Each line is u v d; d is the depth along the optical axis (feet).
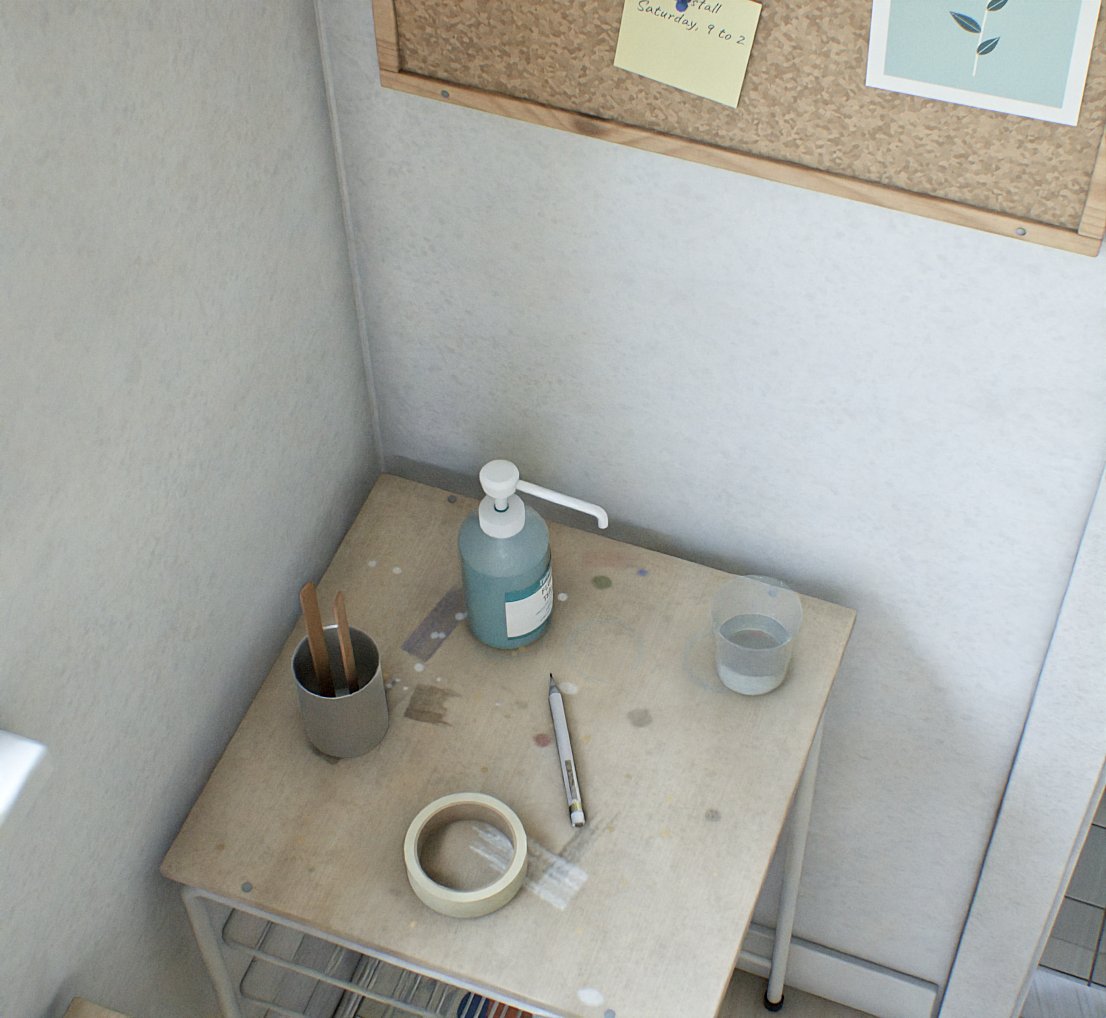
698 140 4.352
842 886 6.644
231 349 4.579
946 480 4.944
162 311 4.198
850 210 4.394
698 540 5.500
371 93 4.661
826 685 5.173
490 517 4.950
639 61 4.237
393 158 4.799
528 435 5.424
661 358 4.988
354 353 5.334
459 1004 6.164
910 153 4.167
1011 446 4.769
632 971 4.687
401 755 5.063
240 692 5.219
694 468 5.269
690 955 4.710
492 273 4.980
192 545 4.671
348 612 5.342
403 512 5.551
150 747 4.761
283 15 4.364
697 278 4.728
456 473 5.679
